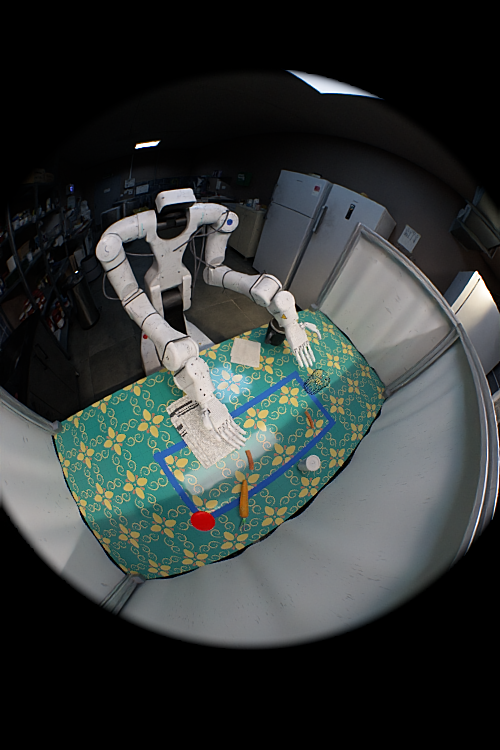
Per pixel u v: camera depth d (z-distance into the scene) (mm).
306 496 496
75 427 412
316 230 1475
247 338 829
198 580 177
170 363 482
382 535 133
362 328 902
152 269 624
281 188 1479
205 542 338
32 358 426
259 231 2356
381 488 277
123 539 238
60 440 347
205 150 2455
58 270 990
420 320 572
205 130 1125
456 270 706
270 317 2111
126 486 381
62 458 311
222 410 534
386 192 925
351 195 969
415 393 548
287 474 538
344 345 964
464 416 165
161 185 3445
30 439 175
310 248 1713
